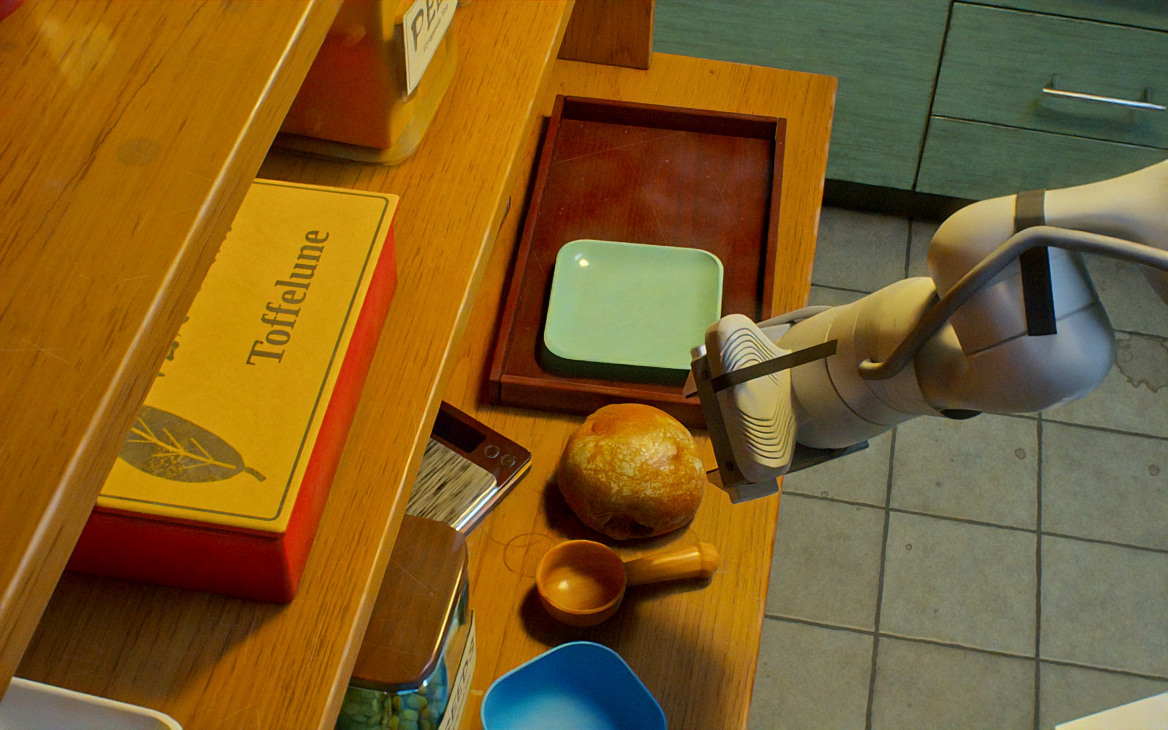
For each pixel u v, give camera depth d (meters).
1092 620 2.090
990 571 2.140
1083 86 2.302
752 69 1.535
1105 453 2.281
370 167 0.907
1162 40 2.225
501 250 1.361
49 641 0.694
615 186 1.408
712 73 1.529
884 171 2.475
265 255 0.776
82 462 0.391
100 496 0.677
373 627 0.918
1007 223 0.776
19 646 0.369
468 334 1.296
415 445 0.774
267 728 0.669
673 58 1.543
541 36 0.991
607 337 1.281
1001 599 2.110
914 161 2.452
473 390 1.256
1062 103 2.329
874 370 0.847
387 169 0.906
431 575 0.944
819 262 2.529
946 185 2.472
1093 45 2.252
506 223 1.383
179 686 0.681
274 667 0.689
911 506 2.211
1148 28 2.223
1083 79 2.294
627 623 1.116
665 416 1.174
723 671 1.091
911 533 2.180
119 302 0.424
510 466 1.186
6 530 0.373
